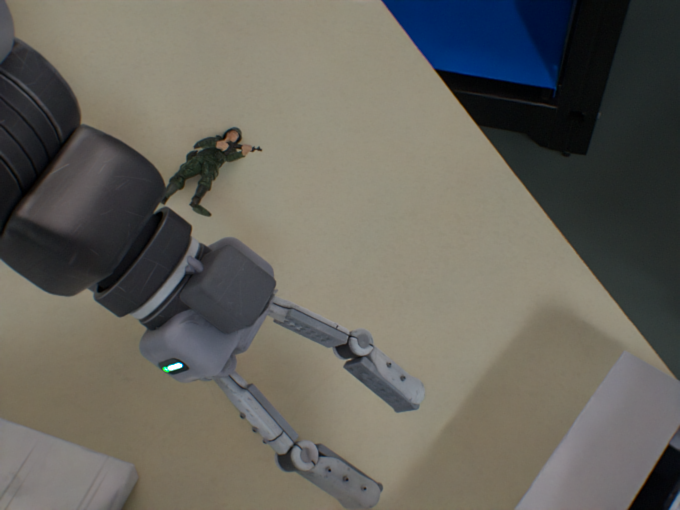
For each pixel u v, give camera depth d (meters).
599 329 0.687
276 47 0.858
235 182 0.765
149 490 0.614
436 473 0.622
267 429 0.411
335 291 0.704
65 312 0.692
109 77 0.833
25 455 0.605
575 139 1.788
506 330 0.686
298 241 0.731
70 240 0.362
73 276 0.374
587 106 1.725
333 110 0.813
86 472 0.598
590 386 0.660
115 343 0.677
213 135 0.795
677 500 0.494
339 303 0.698
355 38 0.866
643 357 0.674
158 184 0.386
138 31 0.868
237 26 0.874
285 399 0.652
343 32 0.871
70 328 0.684
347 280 0.710
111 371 0.664
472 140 0.794
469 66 1.763
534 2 1.868
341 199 0.756
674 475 0.612
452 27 1.825
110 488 0.592
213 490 0.614
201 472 0.621
